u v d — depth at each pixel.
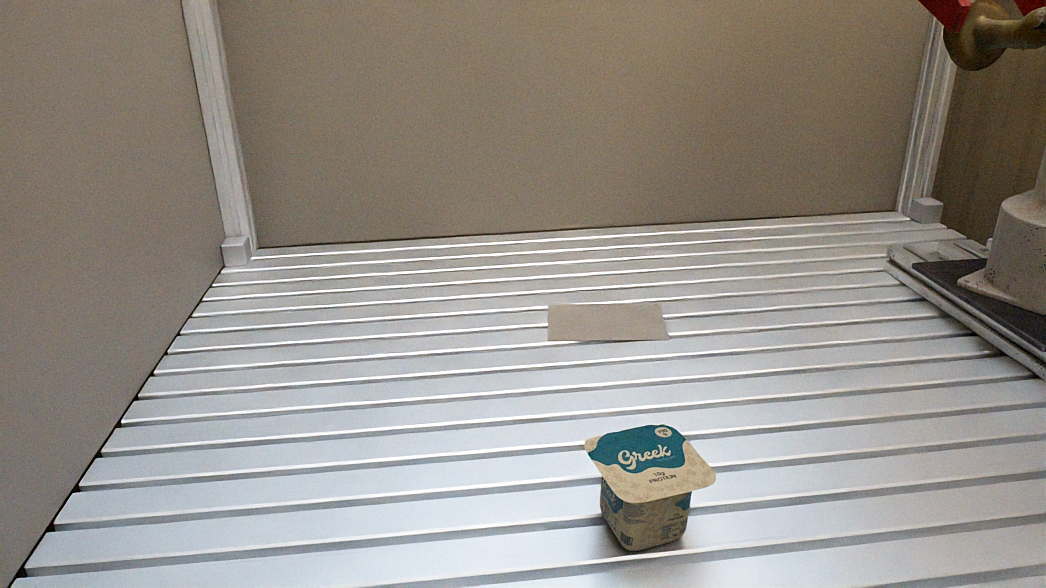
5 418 0.426
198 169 0.798
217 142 0.835
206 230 0.812
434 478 0.499
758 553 0.440
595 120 0.903
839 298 0.746
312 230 0.918
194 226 0.774
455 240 0.926
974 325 0.669
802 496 0.476
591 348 0.662
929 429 0.537
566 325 0.703
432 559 0.431
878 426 0.542
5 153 0.443
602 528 0.452
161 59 0.708
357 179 0.899
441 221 0.932
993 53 0.358
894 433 0.533
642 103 0.901
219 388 0.613
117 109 0.604
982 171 0.992
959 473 0.490
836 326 0.690
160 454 0.530
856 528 0.446
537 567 0.425
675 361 0.637
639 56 0.878
